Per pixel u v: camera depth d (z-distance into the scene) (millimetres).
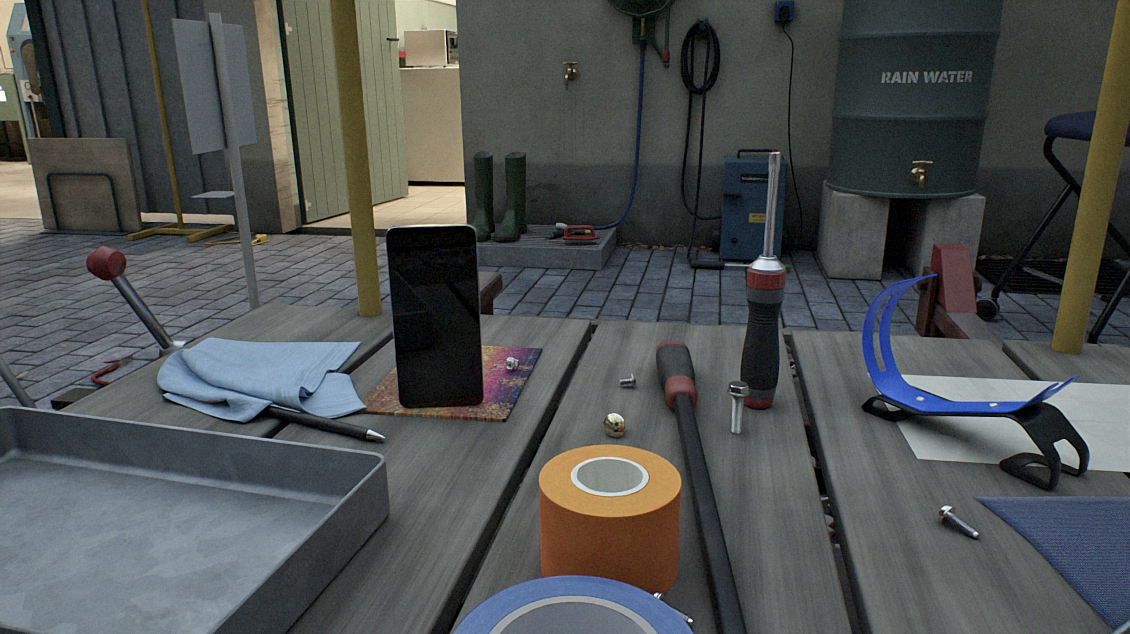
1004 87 3223
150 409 700
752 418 666
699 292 2928
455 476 577
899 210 3451
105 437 582
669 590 448
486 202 3521
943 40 2711
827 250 3163
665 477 452
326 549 446
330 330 909
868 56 2848
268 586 394
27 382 2149
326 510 527
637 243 3716
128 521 517
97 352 2378
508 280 3135
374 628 420
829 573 461
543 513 443
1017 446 611
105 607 434
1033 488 550
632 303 2816
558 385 747
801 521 514
